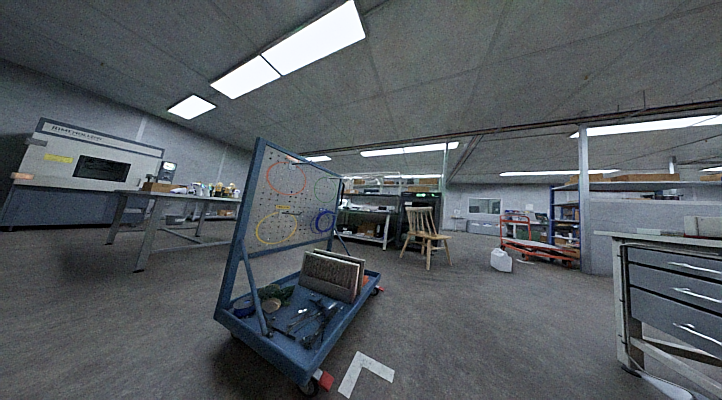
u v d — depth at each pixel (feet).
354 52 4.922
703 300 1.413
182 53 5.430
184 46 5.172
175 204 10.991
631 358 1.834
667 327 1.596
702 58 4.323
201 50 5.264
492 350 2.018
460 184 22.064
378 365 1.698
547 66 4.877
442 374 1.657
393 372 1.636
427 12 3.815
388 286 3.551
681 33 3.827
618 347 1.952
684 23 3.644
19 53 5.975
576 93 5.763
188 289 2.819
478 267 5.532
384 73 5.578
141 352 1.635
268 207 2.290
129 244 5.002
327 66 5.483
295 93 6.926
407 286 3.627
